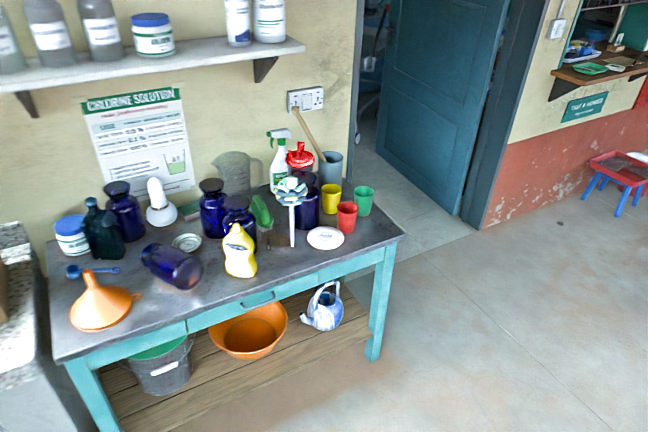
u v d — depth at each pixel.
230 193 1.792
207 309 1.315
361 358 2.084
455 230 2.898
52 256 1.459
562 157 2.920
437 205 3.127
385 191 3.260
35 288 1.356
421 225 2.933
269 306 1.968
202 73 1.480
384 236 1.582
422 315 2.305
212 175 1.707
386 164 3.586
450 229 2.905
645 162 3.312
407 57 3.027
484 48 2.403
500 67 2.394
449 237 2.837
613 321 2.300
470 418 1.856
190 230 1.586
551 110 2.574
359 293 2.423
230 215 1.388
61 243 1.438
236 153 1.707
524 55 2.247
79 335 1.205
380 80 4.844
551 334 2.223
